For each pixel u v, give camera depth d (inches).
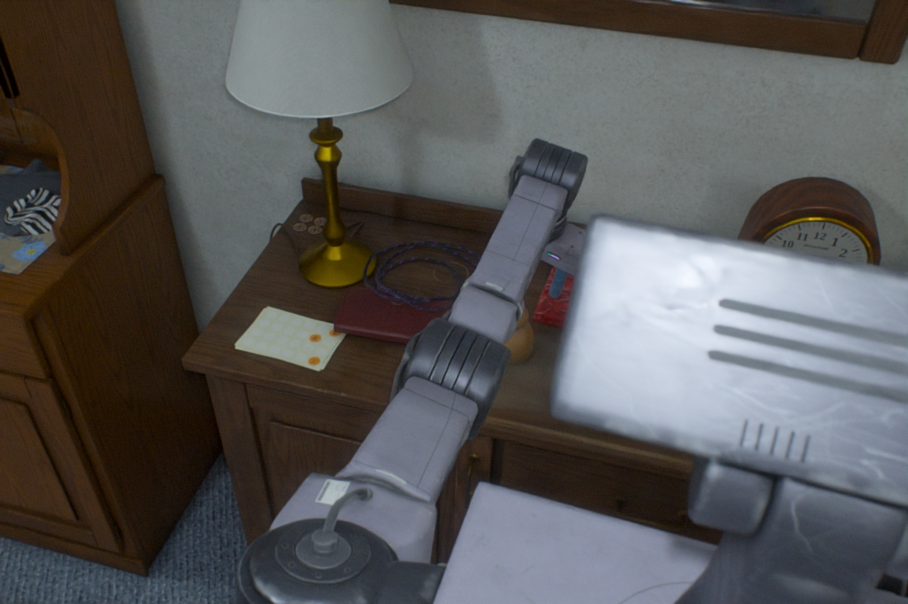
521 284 34.18
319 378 50.37
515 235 35.46
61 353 59.67
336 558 19.57
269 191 66.92
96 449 66.21
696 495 11.16
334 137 51.57
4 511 75.71
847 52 47.61
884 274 9.70
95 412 65.08
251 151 64.87
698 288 10.13
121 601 75.60
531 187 37.02
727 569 12.67
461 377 30.23
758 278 9.98
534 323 54.47
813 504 10.26
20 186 63.82
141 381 70.75
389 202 62.58
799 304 9.87
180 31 59.81
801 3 47.07
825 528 10.29
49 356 59.83
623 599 17.25
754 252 10.01
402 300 54.19
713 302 10.09
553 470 49.72
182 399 78.33
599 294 10.39
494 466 52.22
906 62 48.05
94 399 64.63
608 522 18.69
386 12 46.31
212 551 79.67
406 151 61.03
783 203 50.09
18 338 58.09
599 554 18.05
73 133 57.14
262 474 58.51
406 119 59.34
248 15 44.77
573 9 50.27
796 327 9.86
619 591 17.39
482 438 49.63
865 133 51.23
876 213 54.28
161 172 68.75
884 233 55.00
